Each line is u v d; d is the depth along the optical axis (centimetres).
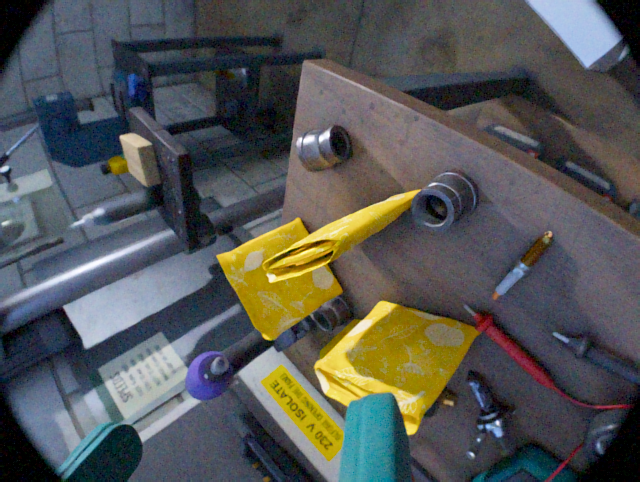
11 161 118.8
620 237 19.1
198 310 86.9
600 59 14.9
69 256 90.6
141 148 60.5
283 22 143.4
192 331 81.9
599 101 75.4
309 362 60.4
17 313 56.1
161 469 46.7
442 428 40.0
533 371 26.1
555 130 71.4
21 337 58.9
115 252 71.6
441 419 39.5
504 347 27.3
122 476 8.4
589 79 75.0
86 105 94.0
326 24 127.8
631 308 19.8
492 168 23.9
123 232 102.4
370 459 5.4
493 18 86.0
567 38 15.6
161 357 75.0
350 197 36.0
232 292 93.6
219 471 48.6
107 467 8.1
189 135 160.7
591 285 21.5
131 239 100.9
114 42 100.1
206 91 209.5
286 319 37.1
